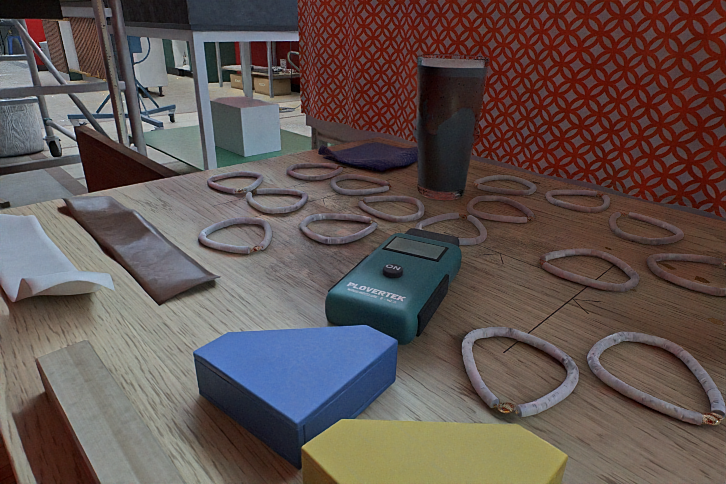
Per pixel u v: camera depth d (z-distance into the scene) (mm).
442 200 534
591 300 345
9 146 3365
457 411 243
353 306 291
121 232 433
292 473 208
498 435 194
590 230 464
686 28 611
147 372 265
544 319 321
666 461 218
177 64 8310
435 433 194
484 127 883
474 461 182
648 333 309
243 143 2641
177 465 210
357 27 1029
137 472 183
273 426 210
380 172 628
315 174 614
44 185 2866
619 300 346
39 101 3194
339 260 394
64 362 241
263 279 362
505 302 340
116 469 184
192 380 259
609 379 260
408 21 939
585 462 216
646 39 654
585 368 276
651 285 367
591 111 736
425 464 180
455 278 370
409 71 968
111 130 4284
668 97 645
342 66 1120
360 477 174
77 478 203
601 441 227
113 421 206
